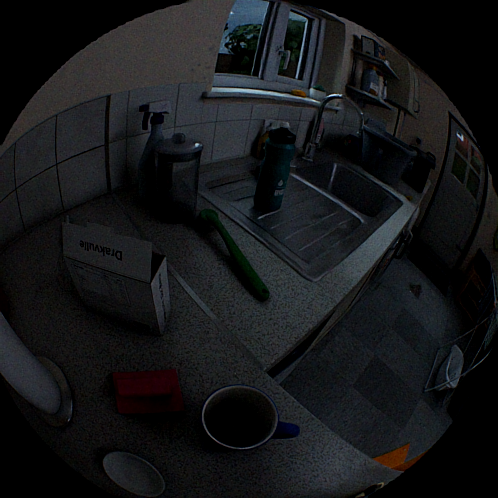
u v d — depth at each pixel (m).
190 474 0.220
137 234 0.532
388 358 1.384
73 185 0.539
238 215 0.626
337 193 1.161
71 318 0.357
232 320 0.418
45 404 0.187
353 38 0.699
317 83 1.074
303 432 0.288
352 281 0.523
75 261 0.295
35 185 0.431
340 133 1.291
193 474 0.221
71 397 0.250
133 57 0.389
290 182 0.823
